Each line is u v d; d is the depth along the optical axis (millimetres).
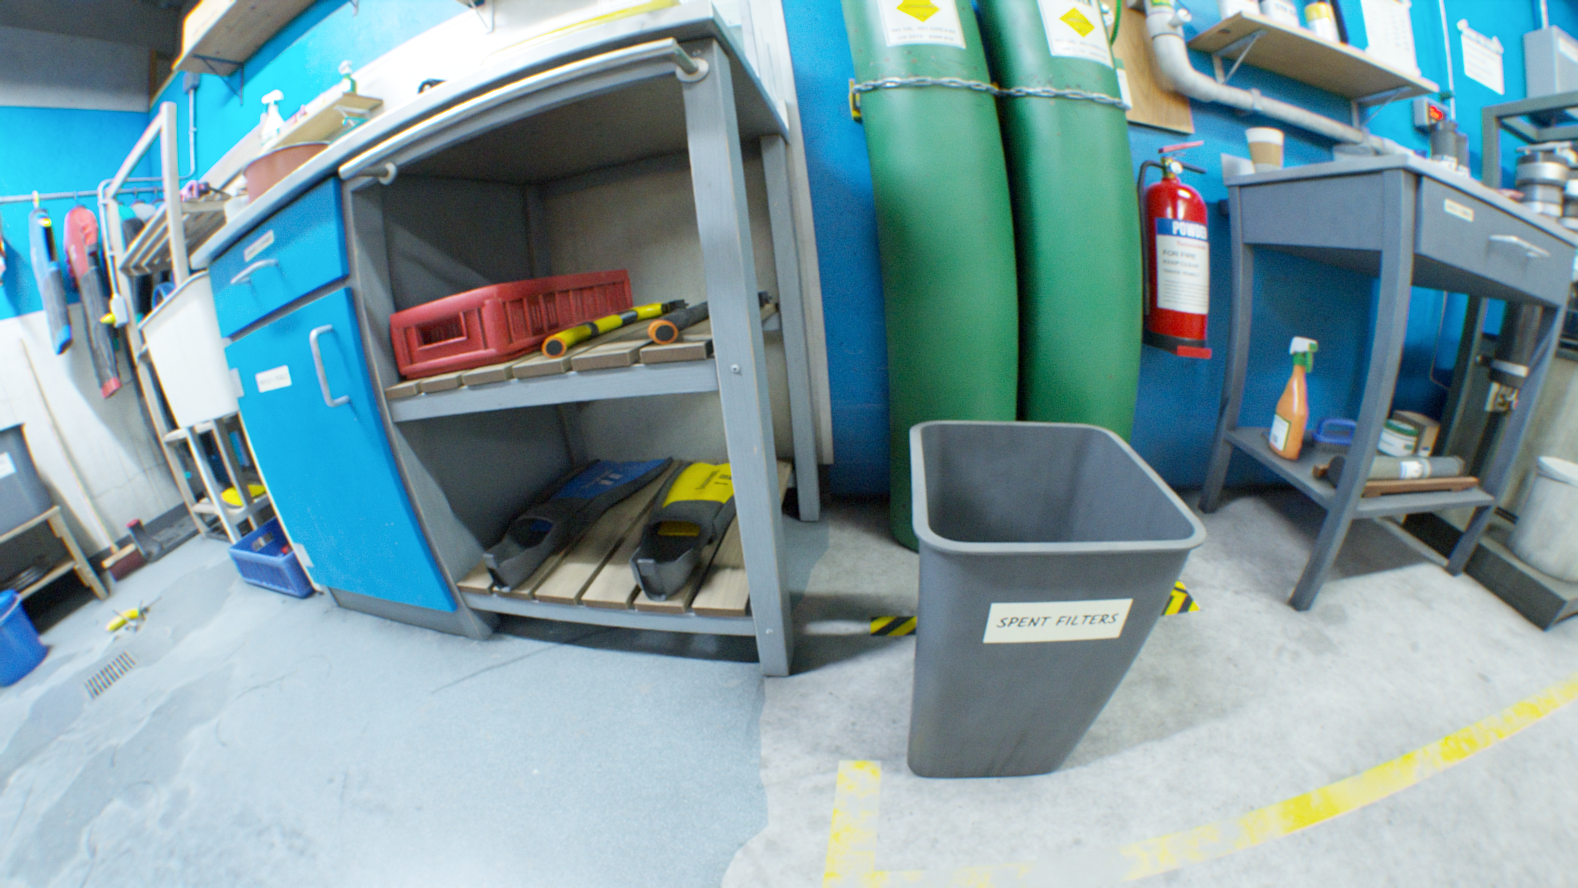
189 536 1317
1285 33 341
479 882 374
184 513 1550
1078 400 787
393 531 706
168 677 589
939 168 649
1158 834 342
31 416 709
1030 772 476
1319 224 432
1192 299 719
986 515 620
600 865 420
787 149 885
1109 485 508
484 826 455
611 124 612
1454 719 235
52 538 807
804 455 1080
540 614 751
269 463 715
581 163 819
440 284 717
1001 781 485
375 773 505
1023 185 697
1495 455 457
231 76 782
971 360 786
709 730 627
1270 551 757
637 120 614
